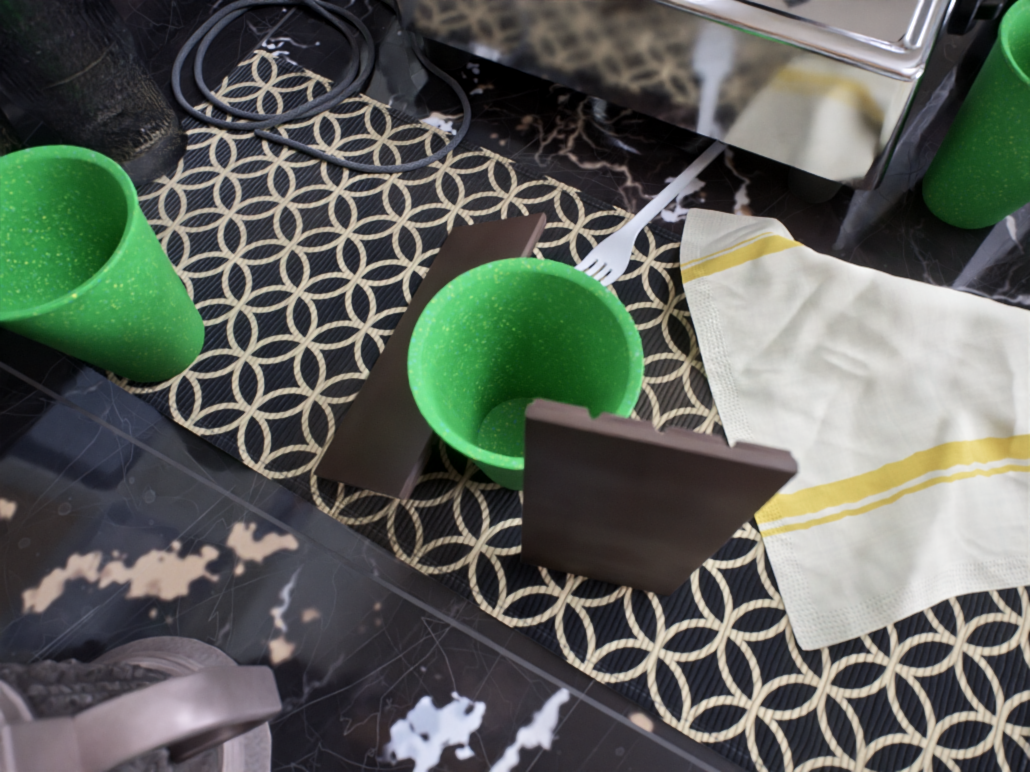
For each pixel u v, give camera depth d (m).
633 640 0.297
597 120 0.425
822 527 0.315
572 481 0.204
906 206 0.396
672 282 0.372
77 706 0.198
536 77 0.441
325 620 0.304
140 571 0.313
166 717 0.171
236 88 0.435
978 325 0.335
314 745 0.283
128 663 0.277
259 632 0.302
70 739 0.163
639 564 0.268
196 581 0.311
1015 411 0.321
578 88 0.391
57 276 0.318
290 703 0.290
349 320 0.364
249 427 0.339
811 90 0.325
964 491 0.310
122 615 0.305
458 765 0.280
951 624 0.298
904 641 0.296
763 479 0.172
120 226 0.314
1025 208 0.395
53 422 0.344
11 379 0.354
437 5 0.386
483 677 0.294
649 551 0.249
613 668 0.292
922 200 0.398
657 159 0.412
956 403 0.330
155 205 0.397
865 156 0.342
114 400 0.349
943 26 0.369
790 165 0.370
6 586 0.311
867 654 0.294
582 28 0.355
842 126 0.334
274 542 0.318
